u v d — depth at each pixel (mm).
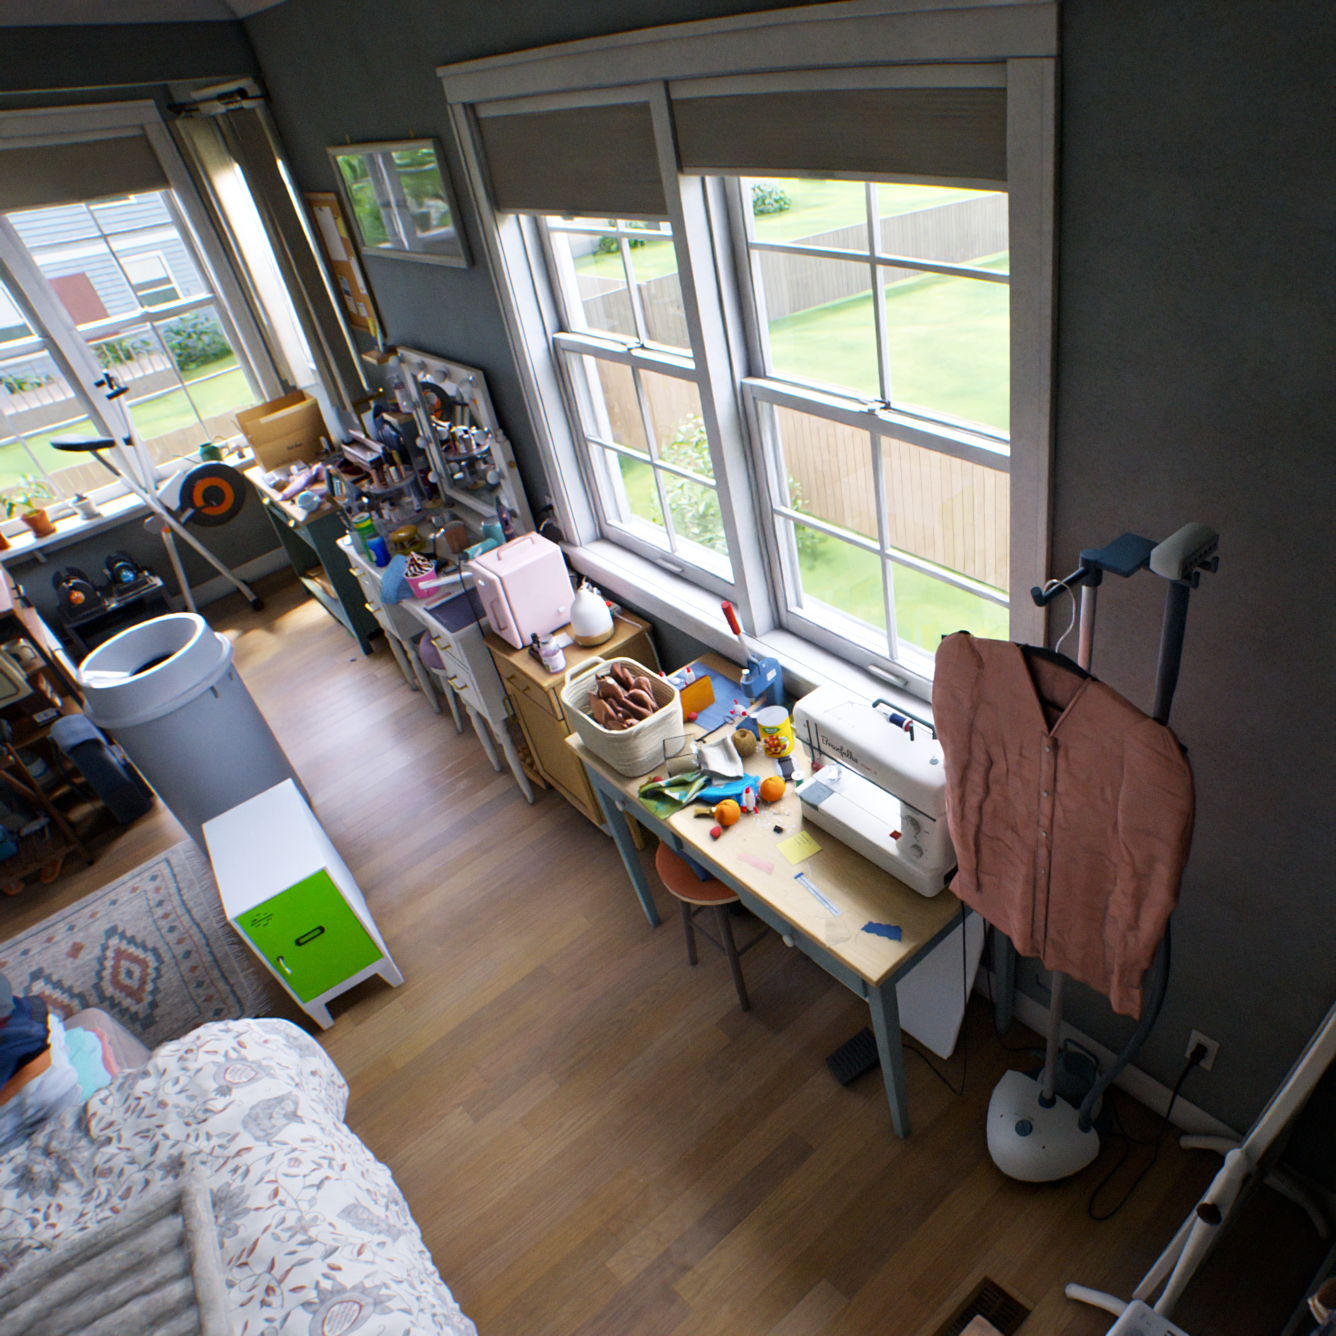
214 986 2661
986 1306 1949
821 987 2645
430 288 2737
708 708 2413
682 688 2331
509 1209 2141
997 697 1363
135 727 2651
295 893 2292
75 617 3883
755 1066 2454
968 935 2283
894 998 1884
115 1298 1295
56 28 2419
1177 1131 2254
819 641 2387
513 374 2632
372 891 2974
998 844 1581
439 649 3020
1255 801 1562
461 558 2707
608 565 2804
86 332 3810
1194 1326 1887
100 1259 1336
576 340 2435
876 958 1794
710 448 2128
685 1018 2576
